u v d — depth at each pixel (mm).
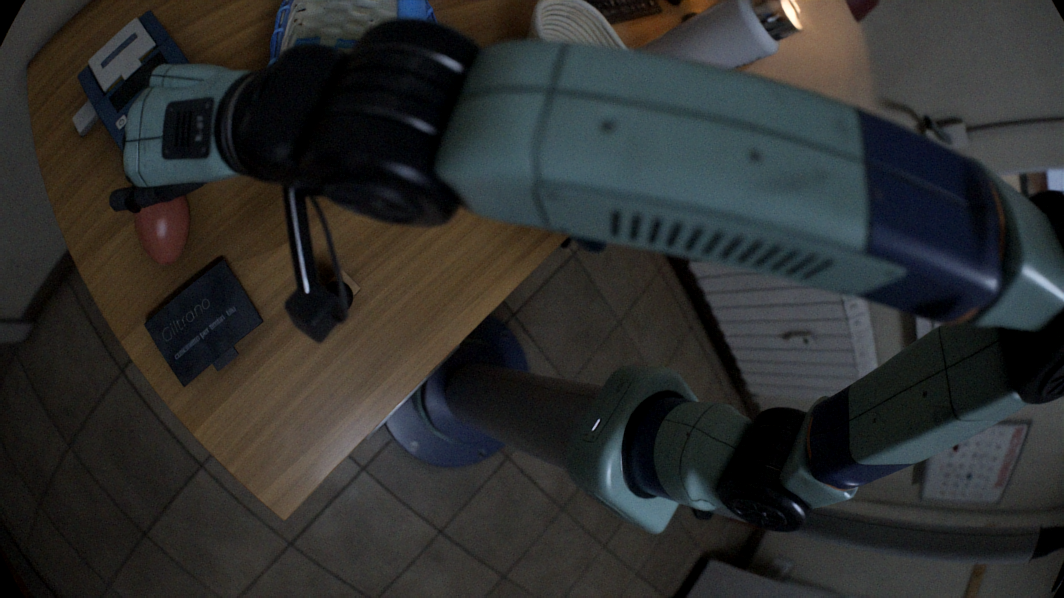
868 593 1402
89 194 236
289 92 150
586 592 1490
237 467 324
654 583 1728
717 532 2029
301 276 197
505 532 1305
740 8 475
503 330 1291
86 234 237
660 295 1771
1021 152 506
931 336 209
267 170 161
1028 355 103
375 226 422
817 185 108
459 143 133
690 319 1886
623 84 124
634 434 537
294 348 370
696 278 1794
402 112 135
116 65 209
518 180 132
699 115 118
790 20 444
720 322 1708
